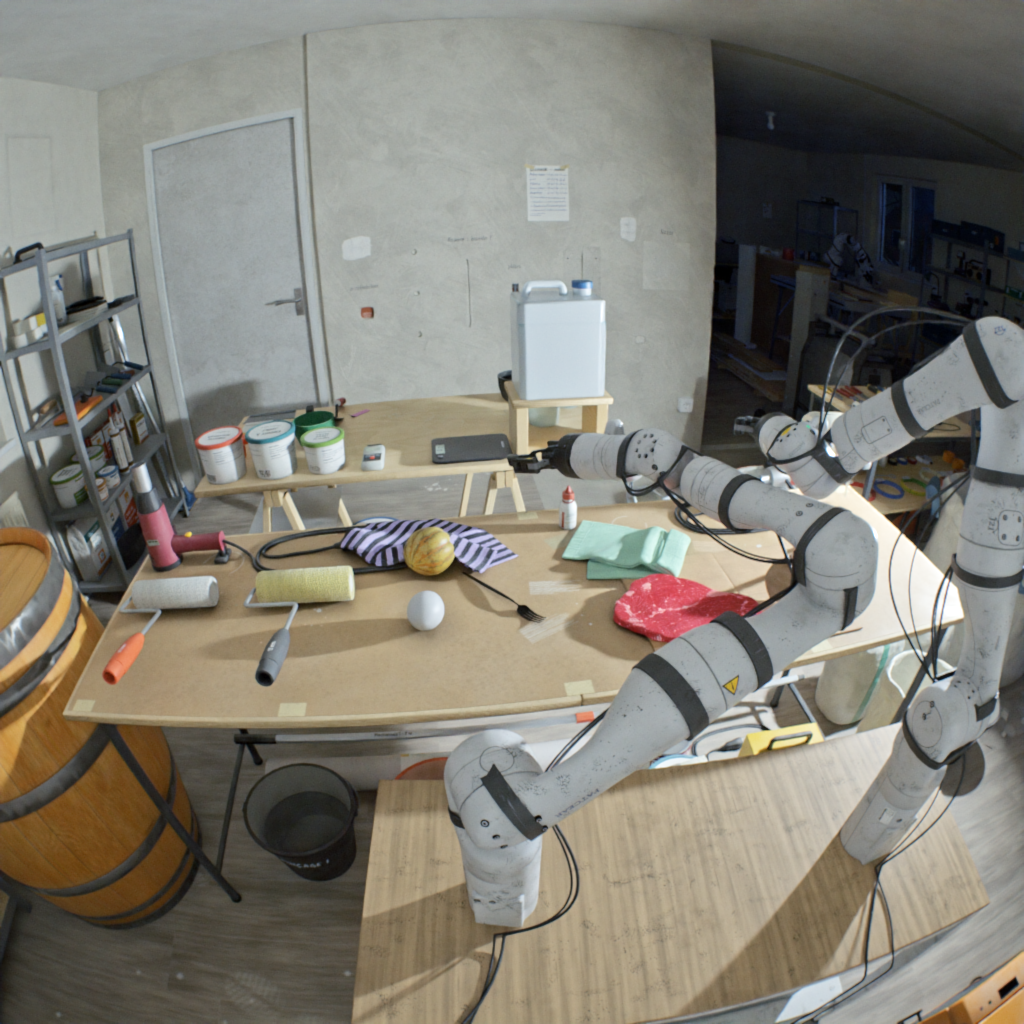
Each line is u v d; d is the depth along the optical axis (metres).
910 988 0.841
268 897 1.286
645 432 0.819
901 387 0.544
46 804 0.837
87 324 1.998
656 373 3.268
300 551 1.260
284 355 3.061
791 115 4.054
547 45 2.307
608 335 3.136
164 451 3.053
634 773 0.872
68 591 1.027
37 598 0.892
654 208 2.795
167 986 0.991
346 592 1.082
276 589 1.072
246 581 1.181
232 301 2.872
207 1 1.432
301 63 2.249
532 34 2.270
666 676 0.526
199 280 2.784
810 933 0.578
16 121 1.499
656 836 0.766
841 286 4.190
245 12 1.667
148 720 0.844
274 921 1.223
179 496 3.041
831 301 3.907
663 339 3.170
